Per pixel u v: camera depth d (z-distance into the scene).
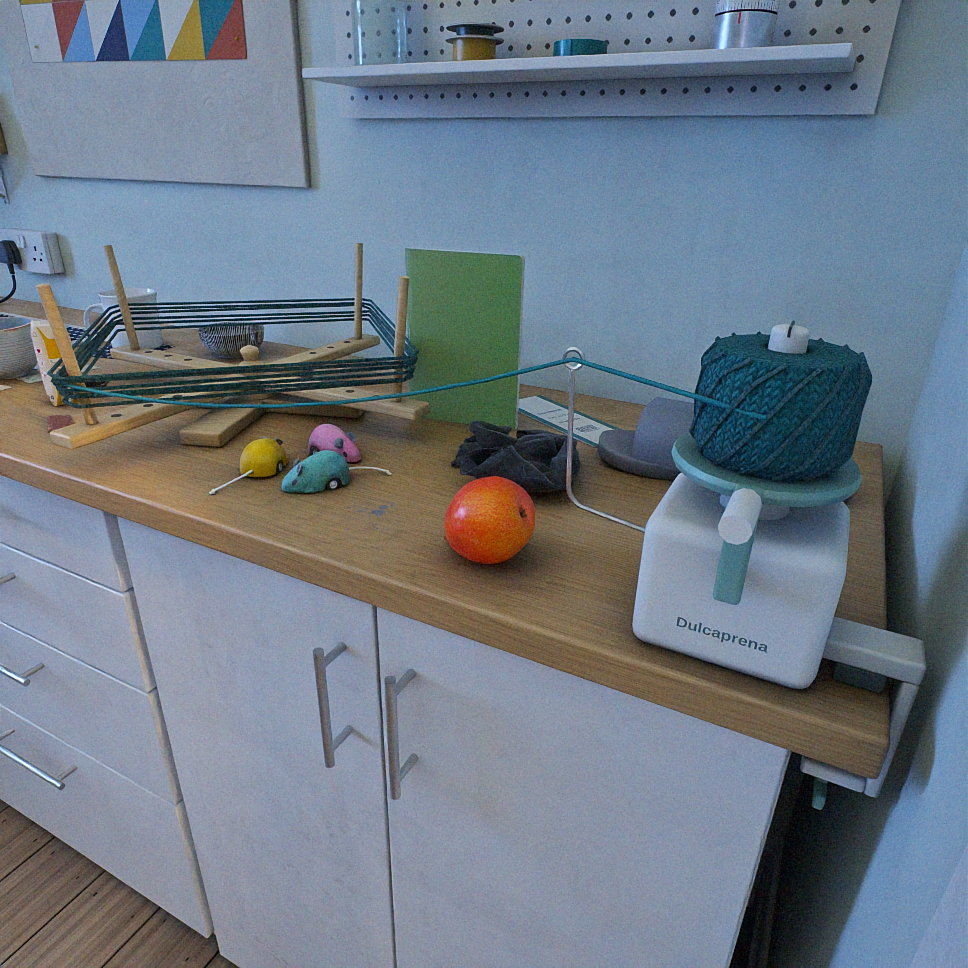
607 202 0.912
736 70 0.738
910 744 0.468
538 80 0.867
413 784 0.679
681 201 0.870
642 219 0.900
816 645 0.415
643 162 0.874
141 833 1.055
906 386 0.831
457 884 0.708
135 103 1.204
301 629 0.670
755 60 0.673
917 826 0.405
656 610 0.456
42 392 0.952
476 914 0.713
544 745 0.574
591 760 0.555
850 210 0.791
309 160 1.101
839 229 0.803
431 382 0.866
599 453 0.766
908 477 0.760
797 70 0.728
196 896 1.047
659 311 0.934
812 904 0.713
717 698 0.442
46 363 0.873
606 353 0.991
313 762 0.749
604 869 0.596
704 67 0.722
